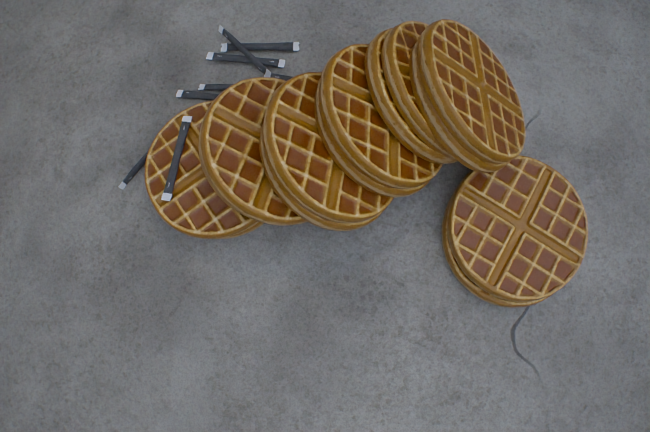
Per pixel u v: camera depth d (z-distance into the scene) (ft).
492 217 1.722
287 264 1.841
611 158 1.882
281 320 1.793
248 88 1.670
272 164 1.482
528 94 1.964
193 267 1.854
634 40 2.014
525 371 1.704
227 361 1.765
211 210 1.761
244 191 1.554
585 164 1.881
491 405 1.682
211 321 1.802
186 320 1.807
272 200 1.593
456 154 1.538
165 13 2.142
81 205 1.935
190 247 1.873
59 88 2.079
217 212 1.763
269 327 1.789
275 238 1.866
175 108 2.017
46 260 1.886
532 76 1.983
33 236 1.914
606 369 1.685
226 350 1.775
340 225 1.609
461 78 1.532
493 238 1.703
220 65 2.056
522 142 1.673
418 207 1.870
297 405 1.717
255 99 1.678
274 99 1.531
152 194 1.781
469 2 2.084
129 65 2.083
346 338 1.767
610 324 1.725
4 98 2.088
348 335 1.769
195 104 2.017
